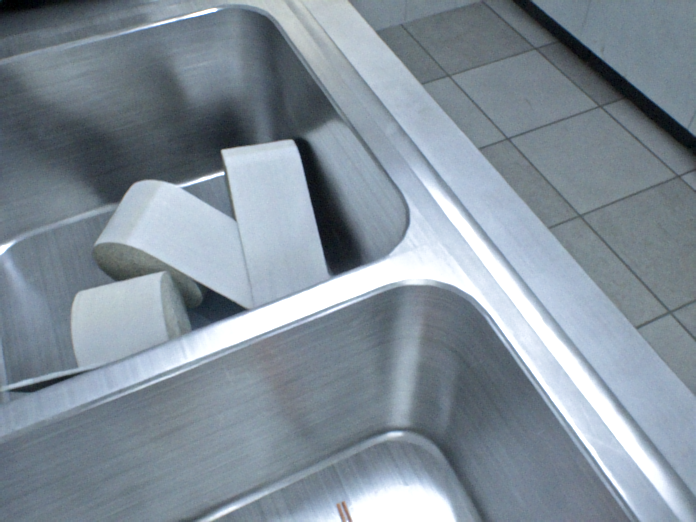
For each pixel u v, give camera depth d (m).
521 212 0.494
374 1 2.163
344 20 0.660
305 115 0.656
